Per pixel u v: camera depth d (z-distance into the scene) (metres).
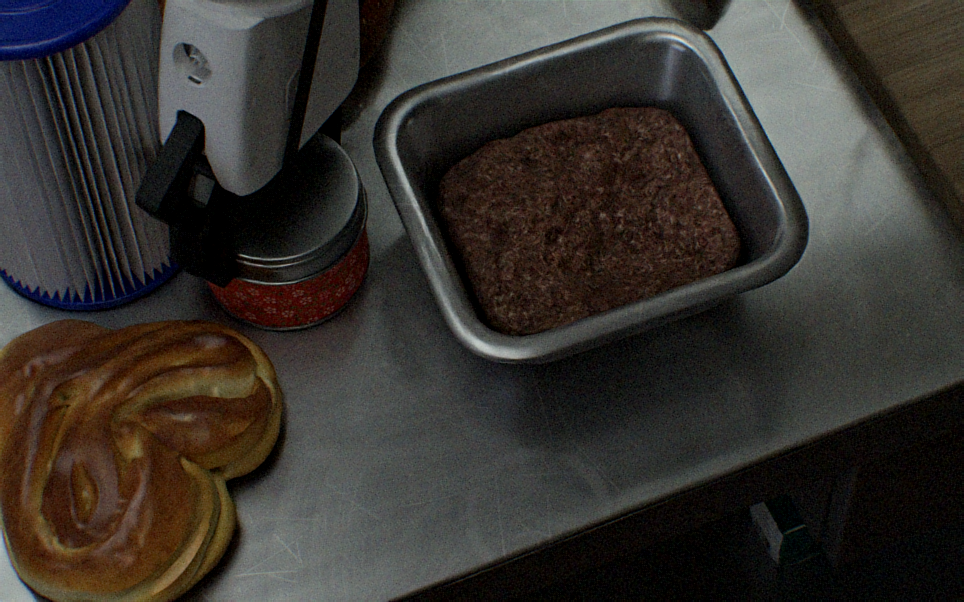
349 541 1.114
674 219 1.168
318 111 1.109
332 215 1.137
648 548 1.531
